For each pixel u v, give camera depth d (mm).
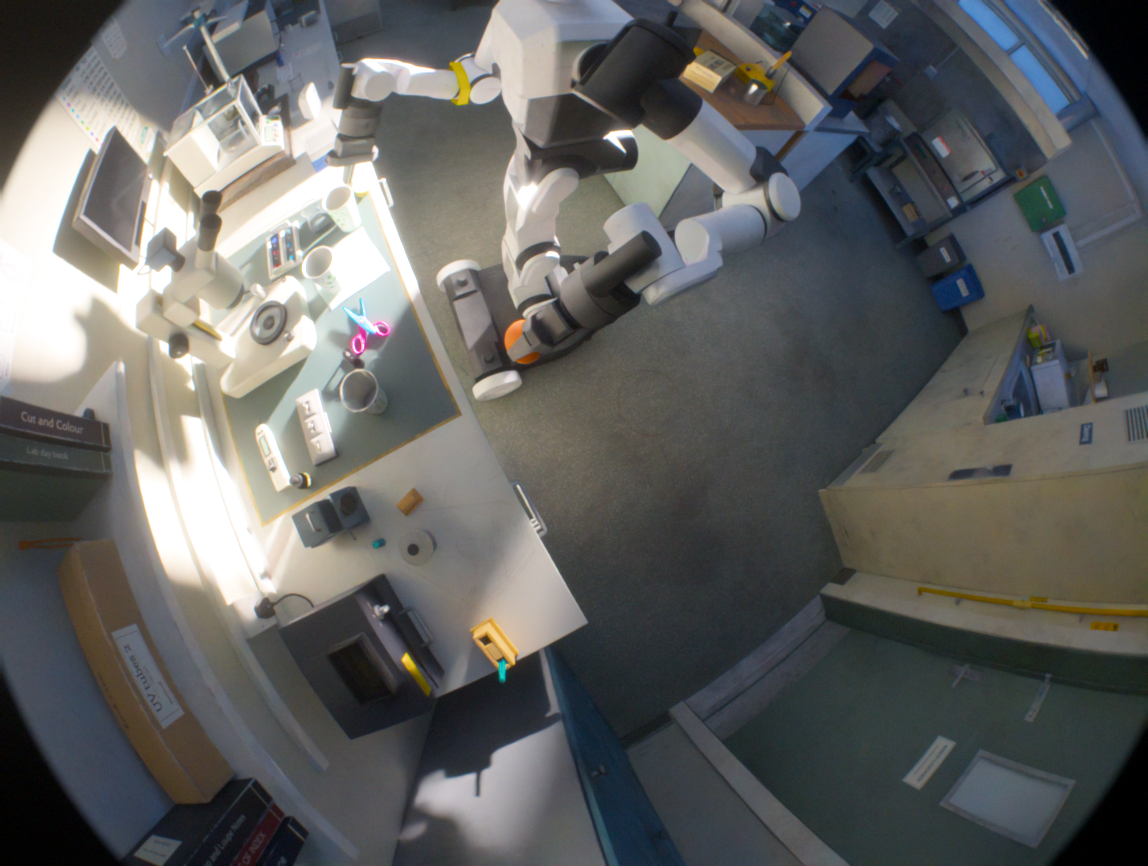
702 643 1696
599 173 806
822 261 2169
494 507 778
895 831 488
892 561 1516
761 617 1771
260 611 527
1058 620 530
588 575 1640
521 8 351
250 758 206
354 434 738
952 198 1678
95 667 111
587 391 1740
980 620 873
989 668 764
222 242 699
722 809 899
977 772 451
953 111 1208
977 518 979
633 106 383
